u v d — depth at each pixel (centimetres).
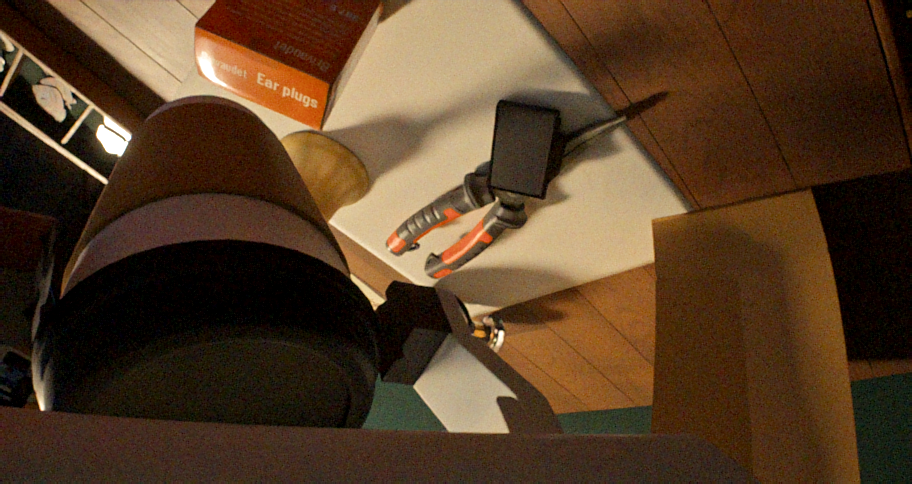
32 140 218.7
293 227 10.7
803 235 33.8
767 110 31.7
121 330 7.9
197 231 9.2
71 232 218.2
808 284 32.0
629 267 46.8
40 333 8.6
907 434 47.3
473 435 8.4
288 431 7.0
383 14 32.6
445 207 42.6
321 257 10.4
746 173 35.9
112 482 5.3
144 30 37.4
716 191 37.8
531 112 34.9
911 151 31.2
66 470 5.2
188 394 9.1
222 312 8.2
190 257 8.6
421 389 12.3
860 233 37.5
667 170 37.4
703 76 31.1
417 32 33.1
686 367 33.8
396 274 56.4
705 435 31.1
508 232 46.7
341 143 42.5
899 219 35.5
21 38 37.7
